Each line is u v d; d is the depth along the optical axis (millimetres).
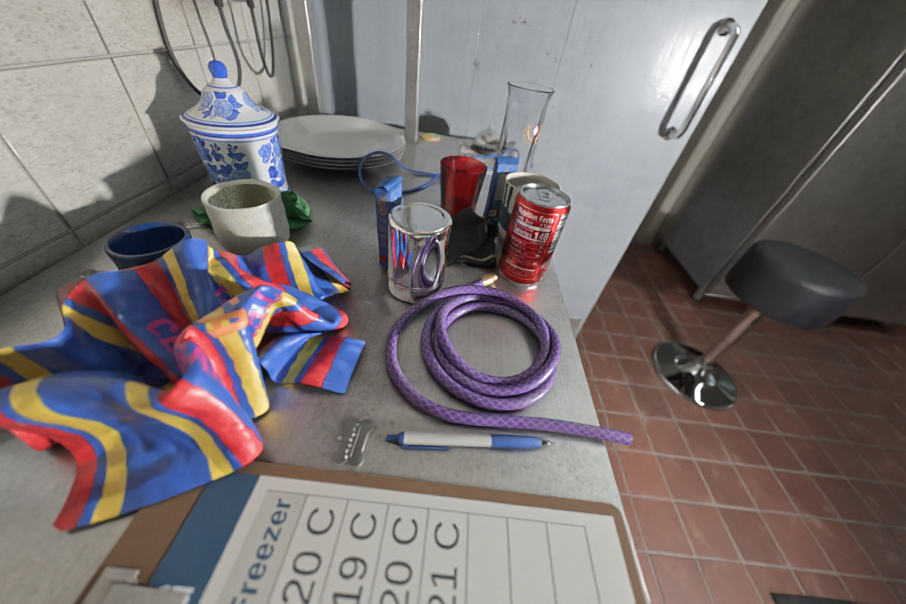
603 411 1344
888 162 1352
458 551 210
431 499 230
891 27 1205
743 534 1062
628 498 1100
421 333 349
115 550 190
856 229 1552
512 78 873
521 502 236
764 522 1100
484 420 273
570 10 776
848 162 1361
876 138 1297
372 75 890
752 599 937
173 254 273
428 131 975
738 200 1756
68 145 358
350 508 220
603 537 226
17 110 314
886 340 1974
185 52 486
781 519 1113
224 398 210
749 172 1713
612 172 1019
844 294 1010
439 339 323
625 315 1830
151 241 363
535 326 365
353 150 656
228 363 237
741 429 1366
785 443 1341
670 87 864
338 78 899
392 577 196
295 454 243
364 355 318
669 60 827
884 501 1209
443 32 819
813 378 1646
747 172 1725
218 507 211
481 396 289
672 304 1965
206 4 511
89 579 182
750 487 1183
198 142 436
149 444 220
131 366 257
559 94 891
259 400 254
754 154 1698
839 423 1454
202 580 185
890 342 1966
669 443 1272
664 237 2323
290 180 578
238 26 585
